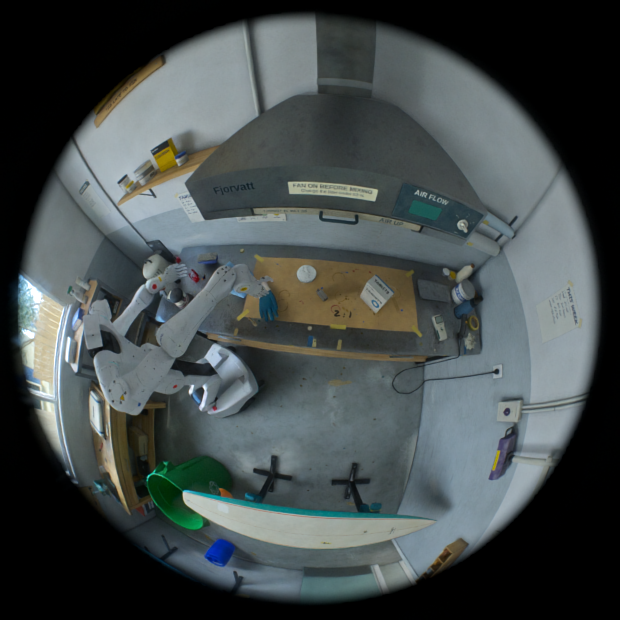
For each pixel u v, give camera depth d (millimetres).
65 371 440
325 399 1620
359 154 278
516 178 272
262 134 272
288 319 973
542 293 367
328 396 1629
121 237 1003
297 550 791
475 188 471
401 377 1655
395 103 289
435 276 1051
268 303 980
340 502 1156
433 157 248
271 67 200
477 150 303
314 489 1244
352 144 270
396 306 982
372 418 1523
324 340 928
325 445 1444
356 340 922
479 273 953
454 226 350
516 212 424
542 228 293
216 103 310
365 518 550
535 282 419
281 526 536
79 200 395
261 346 1609
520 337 528
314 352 1579
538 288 397
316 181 337
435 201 306
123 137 246
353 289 1026
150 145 383
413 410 1514
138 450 976
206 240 1141
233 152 292
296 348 1596
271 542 461
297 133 269
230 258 1140
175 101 228
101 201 551
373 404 1576
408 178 284
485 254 812
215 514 529
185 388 1648
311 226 977
